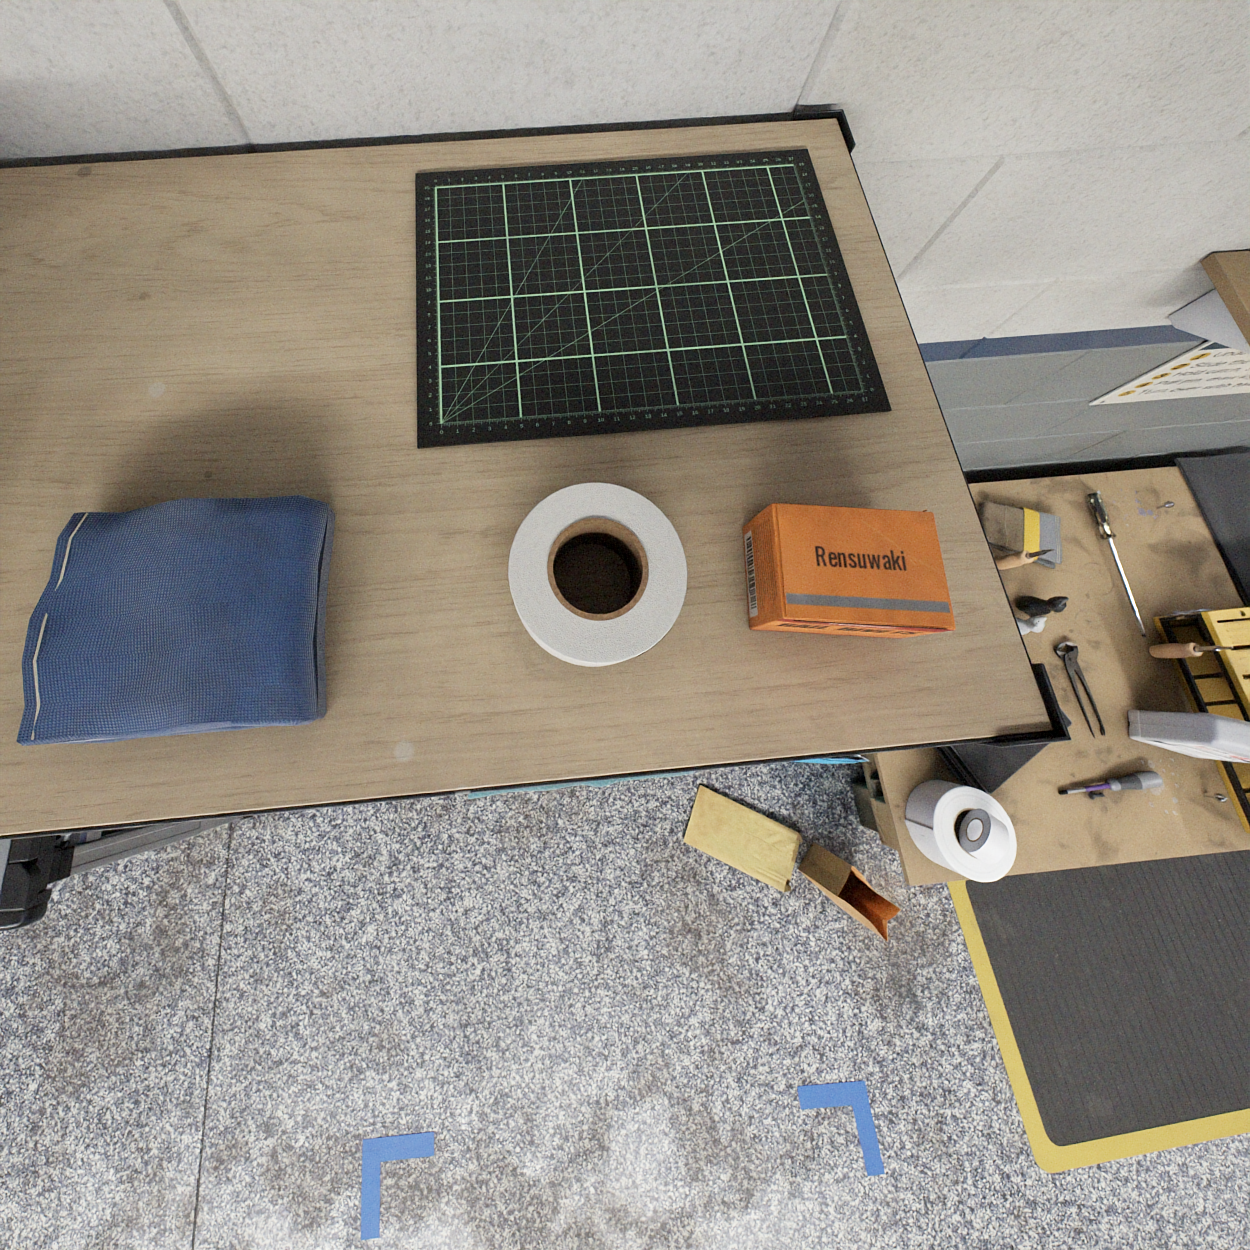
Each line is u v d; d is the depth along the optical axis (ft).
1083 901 5.377
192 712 1.002
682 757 1.099
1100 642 4.799
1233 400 4.306
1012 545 4.982
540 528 1.089
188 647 1.040
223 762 1.092
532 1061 4.969
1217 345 3.380
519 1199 4.670
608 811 5.624
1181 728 4.189
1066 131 1.881
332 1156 4.753
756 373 1.378
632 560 1.149
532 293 1.454
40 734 0.995
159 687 1.017
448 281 1.465
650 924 5.311
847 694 1.139
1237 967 5.210
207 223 1.537
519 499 1.275
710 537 1.248
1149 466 5.844
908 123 1.800
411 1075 4.933
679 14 1.444
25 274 1.477
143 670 1.036
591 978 5.170
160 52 1.420
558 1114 4.851
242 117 1.593
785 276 1.476
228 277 1.477
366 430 1.331
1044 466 5.515
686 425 1.329
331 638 1.171
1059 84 1.719
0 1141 4.775
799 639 1.175
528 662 1.157
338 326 1.428
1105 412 4.302
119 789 1.076
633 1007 5.101
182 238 1.519
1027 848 4.286
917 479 1.296
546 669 1.153
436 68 1.515
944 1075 4.951
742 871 5.458
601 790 5.687
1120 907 5.363
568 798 5.661
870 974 5.191
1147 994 5.140
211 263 1.492
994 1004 5.109
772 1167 4.744
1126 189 2.151
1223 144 1.998
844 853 5.513
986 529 5.032
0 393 1.359
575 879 5.429
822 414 1.341
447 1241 4.584
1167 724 4.289
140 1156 4.747
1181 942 5.273
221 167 1.605
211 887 5.392
